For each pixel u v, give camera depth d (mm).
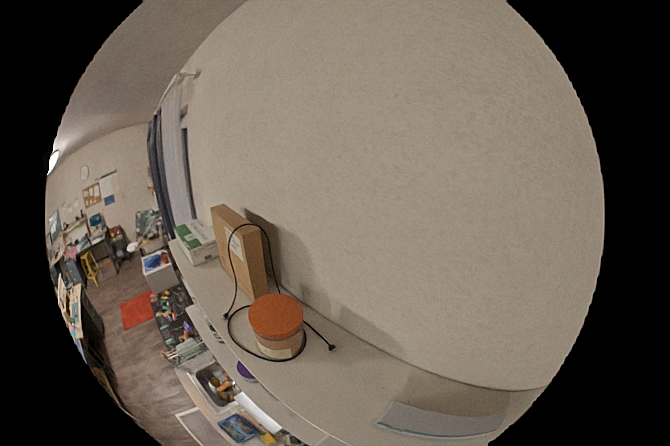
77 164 1232
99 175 1915
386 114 234
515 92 113
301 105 316
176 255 598
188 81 692
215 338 649
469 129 174
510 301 175
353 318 389
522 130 127
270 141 394
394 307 314
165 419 526
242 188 524
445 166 208
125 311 1634
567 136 68
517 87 108
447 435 107
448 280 240
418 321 288
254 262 427
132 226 2859
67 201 1083
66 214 1076
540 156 118
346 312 397
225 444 619
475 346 220
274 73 332
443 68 164
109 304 1547
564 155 84
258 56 345
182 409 824
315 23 238
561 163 92
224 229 453
